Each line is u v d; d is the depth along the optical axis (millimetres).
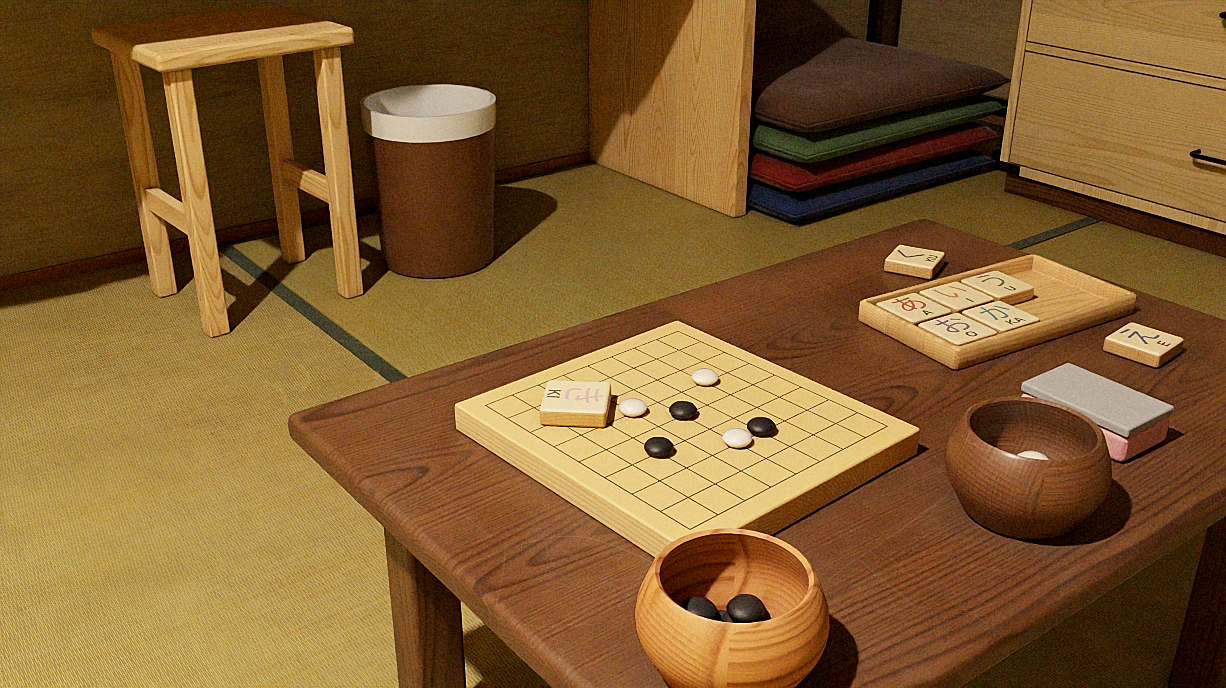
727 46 2203
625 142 2526
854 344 1040
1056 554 762
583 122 2605
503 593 726
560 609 713
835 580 738
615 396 907
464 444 886
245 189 2193
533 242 2196
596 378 934
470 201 2000
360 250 2160
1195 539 1351
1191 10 2044
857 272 1188
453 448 881
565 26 2491
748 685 606
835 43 2673
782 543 664
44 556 1323
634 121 2483
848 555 761
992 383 974
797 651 609
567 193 2449
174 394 1665
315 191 1953
